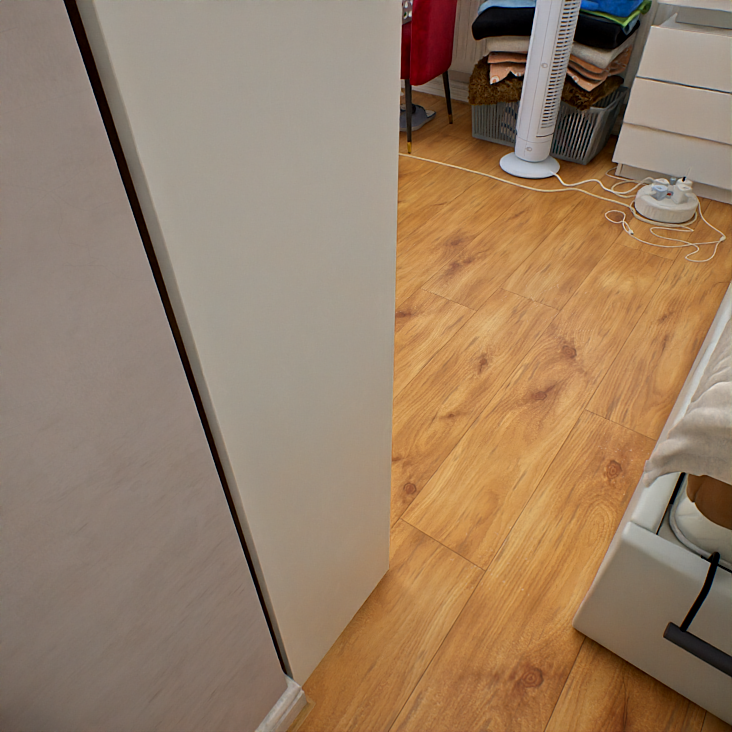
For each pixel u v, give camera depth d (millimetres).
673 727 889
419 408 1381
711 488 725
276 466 578
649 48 1939
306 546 722
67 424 337
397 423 1347
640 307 1654
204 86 332
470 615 1019
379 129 490
